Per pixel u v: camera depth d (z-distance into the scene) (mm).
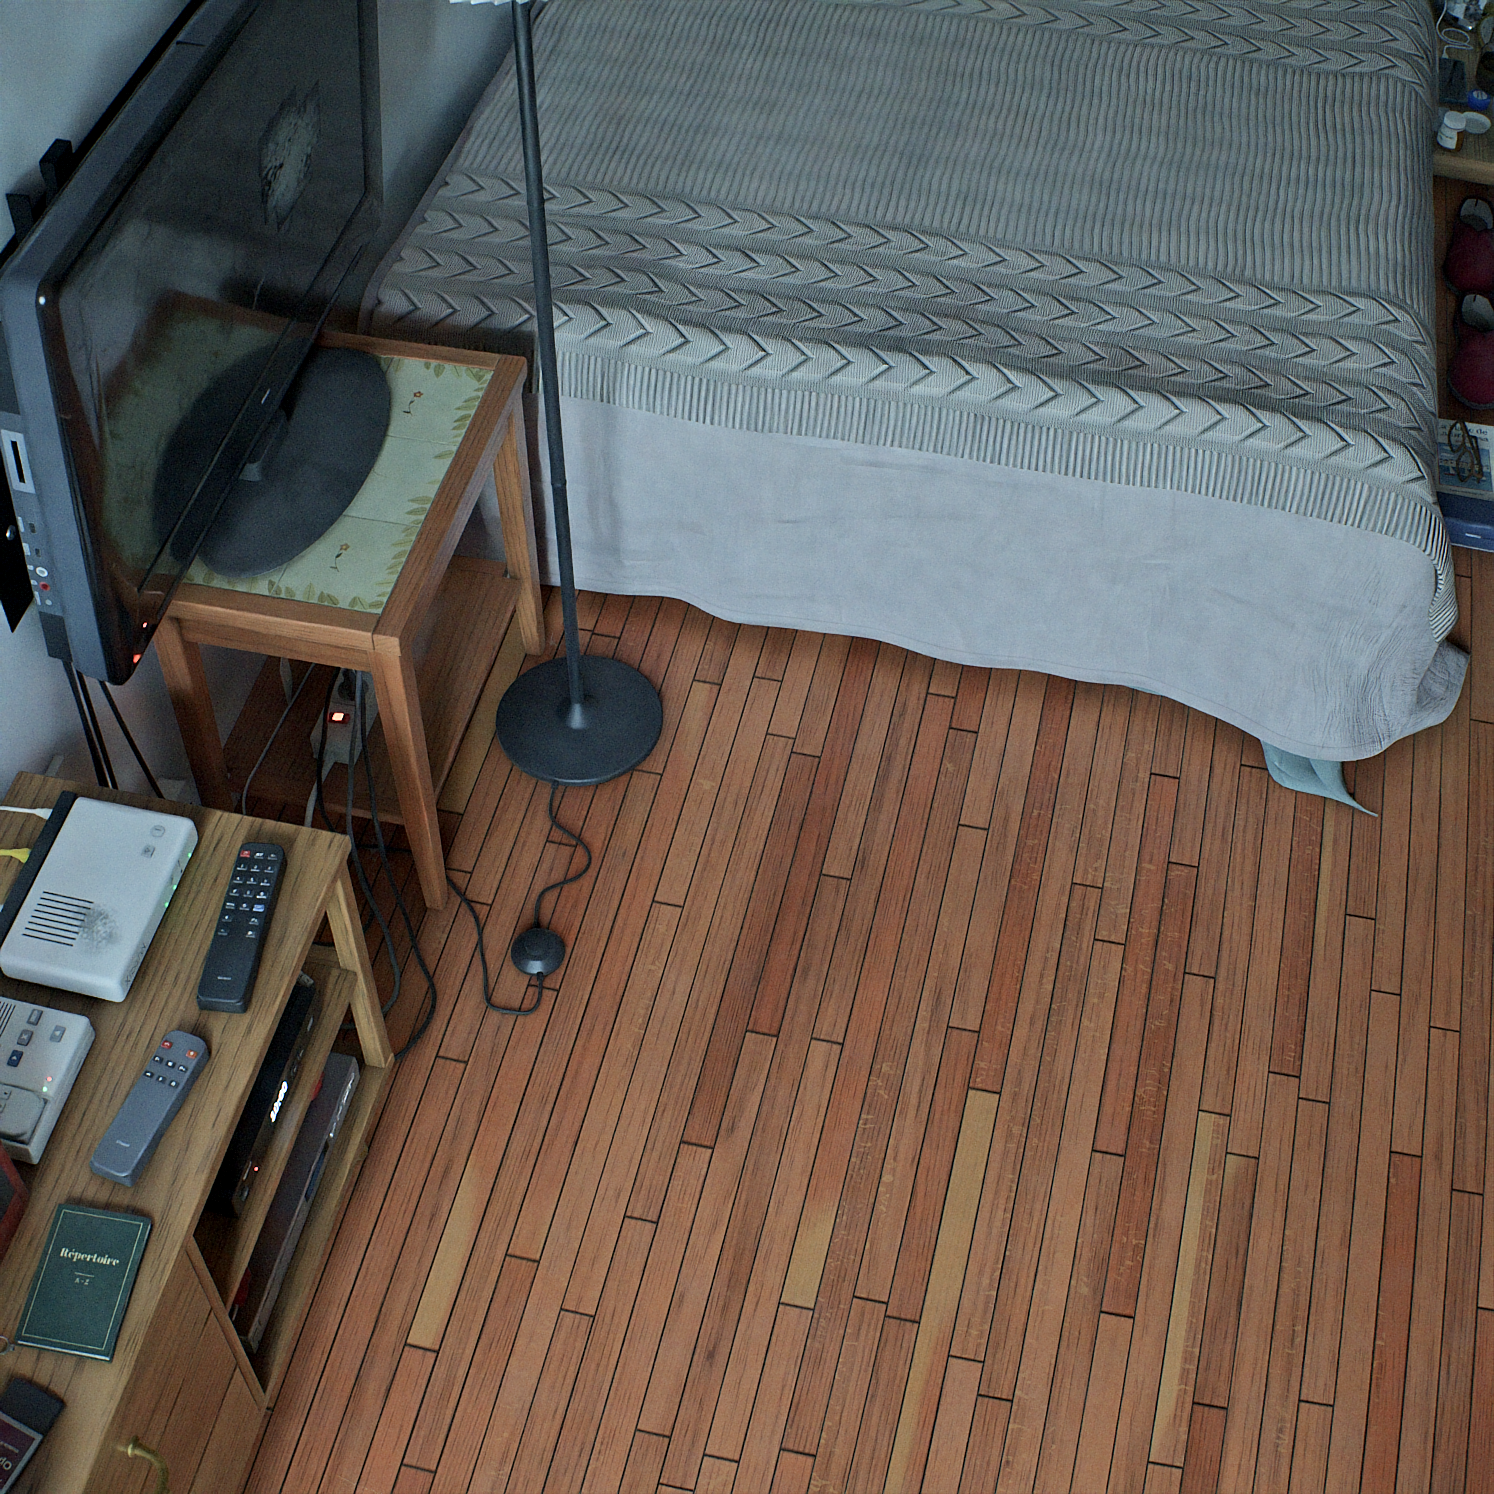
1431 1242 2531
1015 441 2809
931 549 2957
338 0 2449
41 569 2223
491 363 2747
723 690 3092
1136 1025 2735
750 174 3126
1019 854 2906
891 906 2856
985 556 2942
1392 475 2743
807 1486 2359
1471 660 3119
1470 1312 2471
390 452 2646
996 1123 2649
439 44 3242
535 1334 2479
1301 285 2959
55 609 2260
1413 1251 2525
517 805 2966
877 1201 2585
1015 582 2966
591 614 3186
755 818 2948
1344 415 2775
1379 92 3261
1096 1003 2757
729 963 2802
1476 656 3123
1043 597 2977
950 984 2778
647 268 2973
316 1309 2498
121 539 2208
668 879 2887
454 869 2901
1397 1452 2366
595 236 3035
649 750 3007
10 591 2250
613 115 3227
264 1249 2331
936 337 2867
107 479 2133
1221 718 2987
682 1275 2526
